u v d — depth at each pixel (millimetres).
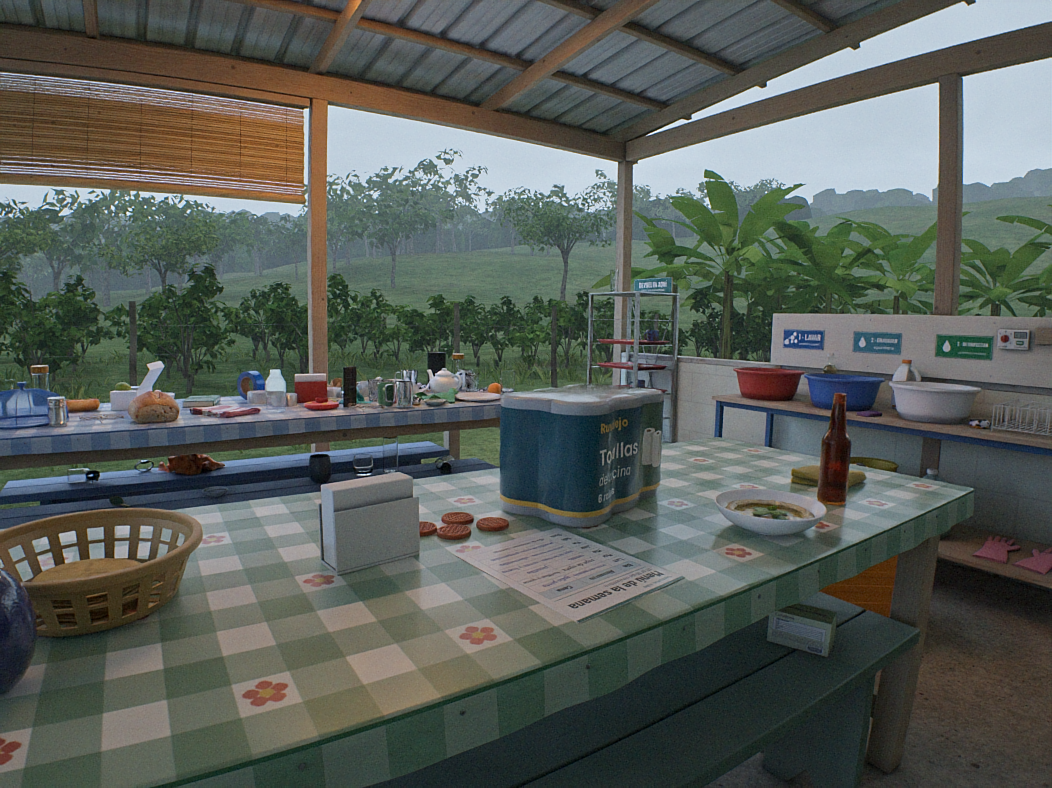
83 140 2656
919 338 2798
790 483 1394
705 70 3686
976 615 2200
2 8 2455
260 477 2671
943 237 2690
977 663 1860
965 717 1581
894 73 2808
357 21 2742
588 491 1062
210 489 2283
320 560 904
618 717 1009
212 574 833
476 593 808
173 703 533
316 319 3362
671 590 822
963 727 1537
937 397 2331
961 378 2642
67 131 2600
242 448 2208
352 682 591
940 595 2397
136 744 470
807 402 3027
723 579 858
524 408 1119
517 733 964
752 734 954
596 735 961
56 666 571
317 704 551
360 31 3101
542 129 4065
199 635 663
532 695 629
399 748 544
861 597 2057
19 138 2488
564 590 818
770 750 1424
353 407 2537
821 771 1302
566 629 713
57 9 2554
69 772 425
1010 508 2502
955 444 2703
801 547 981
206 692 556
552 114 4344
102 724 490
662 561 927
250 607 741
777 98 3387
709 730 969
